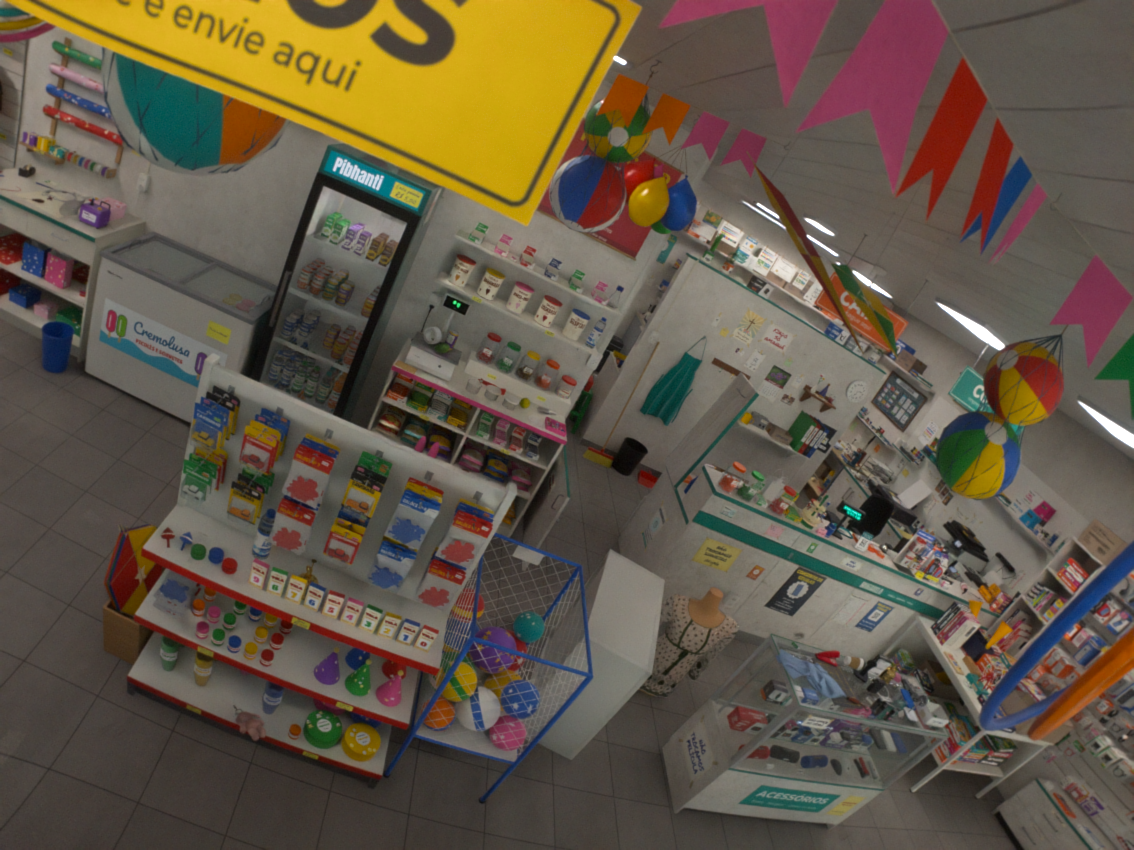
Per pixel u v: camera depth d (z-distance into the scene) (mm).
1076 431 4938
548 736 2814
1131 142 655
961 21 661
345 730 2283
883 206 2291
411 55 512
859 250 4523
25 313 3280
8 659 1790
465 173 565
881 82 440
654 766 3027
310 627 1900
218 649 1947
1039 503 4961
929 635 4185
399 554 1951
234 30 486
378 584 1973
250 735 2106
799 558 4097
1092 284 966
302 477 1779
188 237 3631
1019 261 1613
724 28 1311
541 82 528
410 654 1996
